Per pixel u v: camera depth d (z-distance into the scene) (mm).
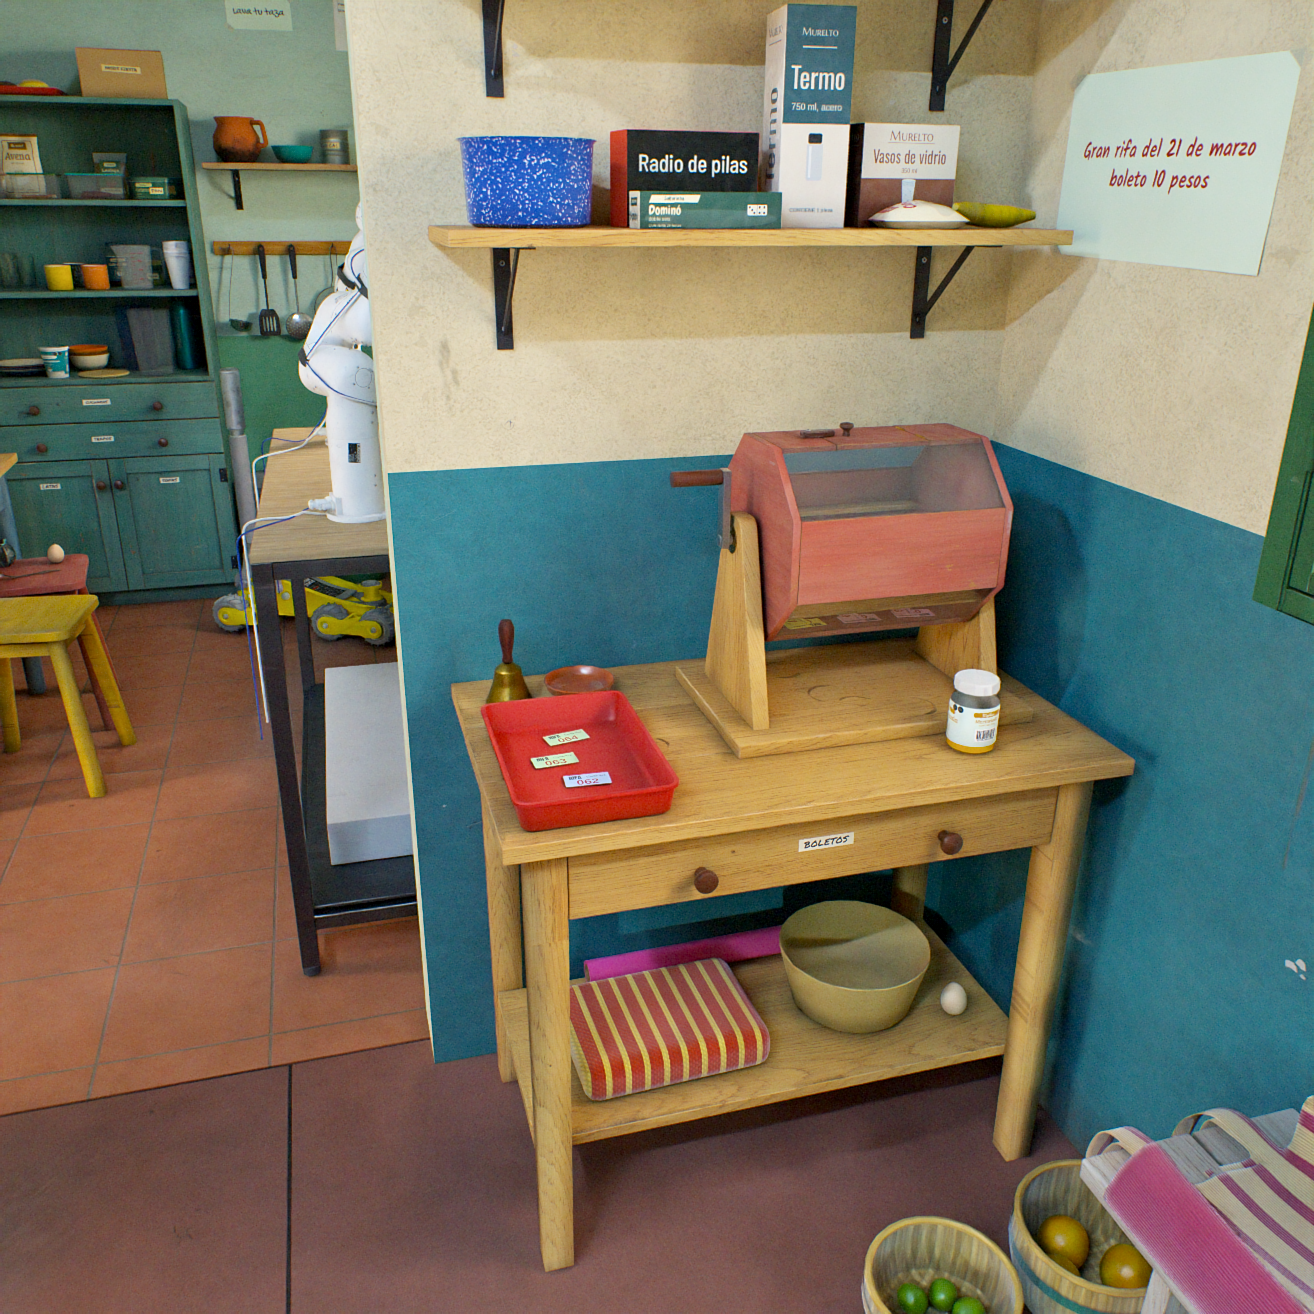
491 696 1744
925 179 1635
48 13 3930
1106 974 1781
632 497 1802
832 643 1999
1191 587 1523
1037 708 1750
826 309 1784
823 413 1844
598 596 1846
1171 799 1600
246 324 4365
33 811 2917
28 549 4184
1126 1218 1223
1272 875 1435
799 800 1477
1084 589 1742
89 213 4164
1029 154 1773
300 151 4134
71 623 2899
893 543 1543
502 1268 1683
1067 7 1654
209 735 3334
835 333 1802
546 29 1537
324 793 2700
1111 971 1768
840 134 1545
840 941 2032
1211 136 1417
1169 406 1533
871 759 1586
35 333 4251
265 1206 1784
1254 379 1390
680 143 1516
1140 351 1577
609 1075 1695
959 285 1832
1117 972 1754
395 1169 1853
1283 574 1372
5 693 3141
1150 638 1610
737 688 1665
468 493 1728
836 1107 1987
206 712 3482
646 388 1749
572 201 1444
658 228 1464
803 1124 1950
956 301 1840
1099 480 1684
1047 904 1691
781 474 1518
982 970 2144
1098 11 1593
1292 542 1358
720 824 1436
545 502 1766
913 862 1598
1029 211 1650
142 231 4230
